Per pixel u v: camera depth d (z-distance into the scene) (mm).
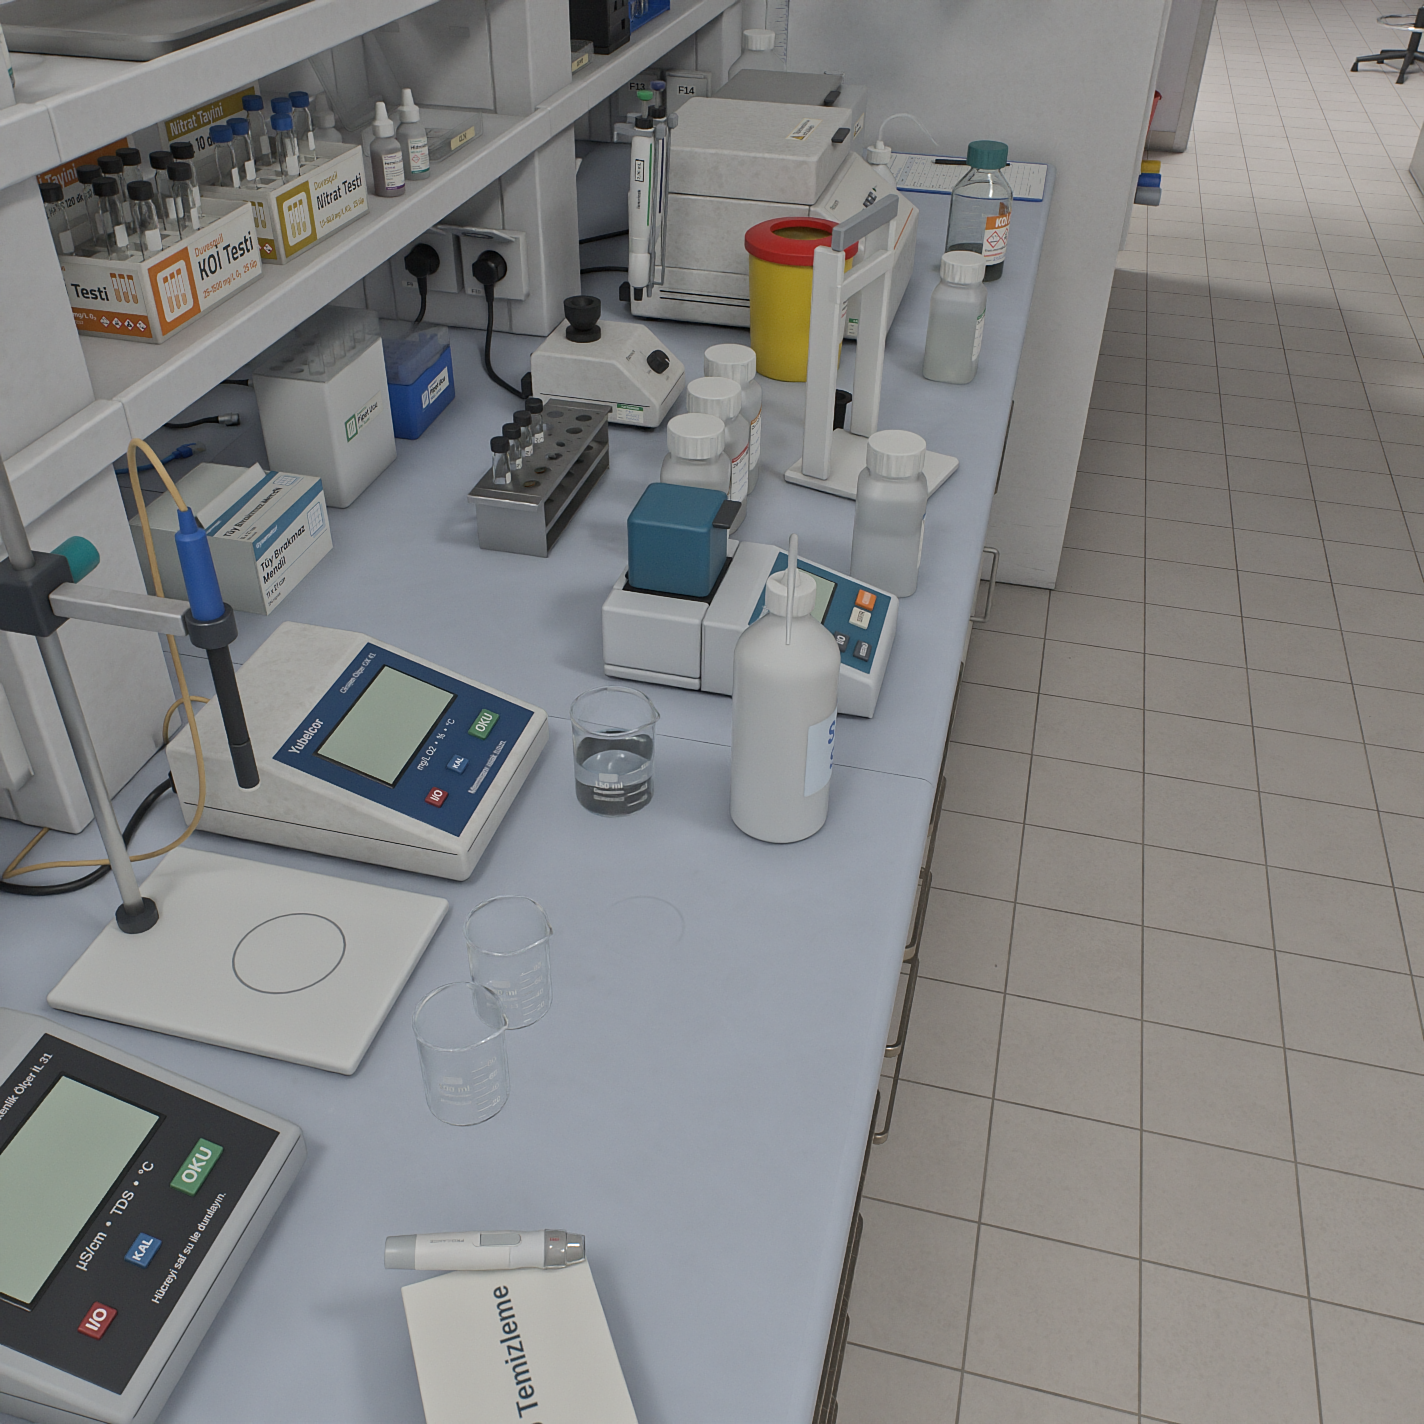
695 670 1145
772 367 1683
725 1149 800
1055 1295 1688
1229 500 3363
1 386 859
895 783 1071
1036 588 3019
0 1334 642
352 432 1396
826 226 1651
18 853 993
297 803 958
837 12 2461
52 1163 705
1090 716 2644
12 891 956
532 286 1752
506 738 1037
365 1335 707
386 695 1030
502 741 1033
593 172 2401
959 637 1242
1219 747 2572
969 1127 1883
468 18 1582
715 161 1693
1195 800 2448
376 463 1459
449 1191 775
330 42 1129
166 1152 728
